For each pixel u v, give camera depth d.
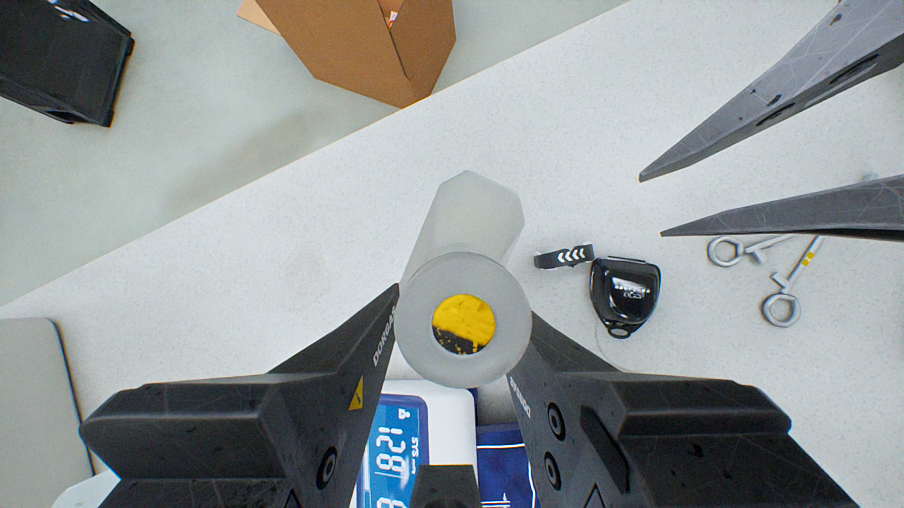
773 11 0.265
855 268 0.234
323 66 1.055
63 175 1.246
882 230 0.087
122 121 1.247
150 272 0.298
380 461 0.235
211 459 0.050
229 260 0.291
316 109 1.155
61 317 0.303
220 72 1.224
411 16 0.816
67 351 0.298
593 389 0.057
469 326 0.063
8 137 1.304
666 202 0.255
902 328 0.225
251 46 1.224
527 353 0.088
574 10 1.094
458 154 0.279
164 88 1.245
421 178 0.280
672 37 0.272
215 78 1.223
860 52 0.067
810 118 0.251
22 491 0.235
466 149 0.279
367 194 0.284
